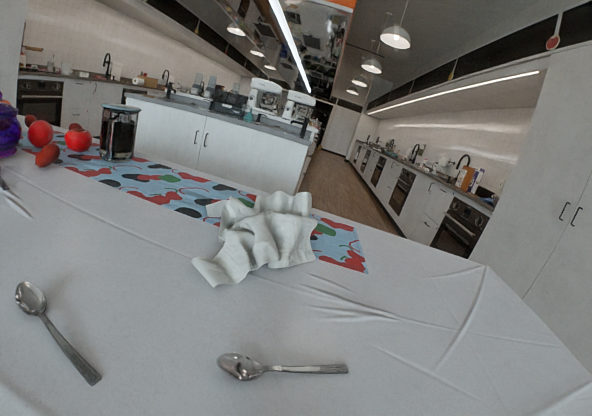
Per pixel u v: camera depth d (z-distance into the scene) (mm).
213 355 213
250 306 292
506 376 270
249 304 294
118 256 283
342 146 11151
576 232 853
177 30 3644
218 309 270
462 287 517
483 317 414
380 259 531
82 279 225
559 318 814
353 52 6823
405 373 253
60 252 242
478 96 2478
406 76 7049
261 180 1851
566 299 811
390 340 302
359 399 210
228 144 1781
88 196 378
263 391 194
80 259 248
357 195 4691
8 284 167
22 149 437
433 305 412
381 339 300
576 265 810
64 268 225
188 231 398
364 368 249
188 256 339
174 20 3417
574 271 813
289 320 290
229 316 266
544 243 1039
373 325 322
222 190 619
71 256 245
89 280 229
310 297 343
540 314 929
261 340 249
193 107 1736
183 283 287
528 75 1449
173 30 3726
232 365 204
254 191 689
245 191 667
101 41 2784
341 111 10637
